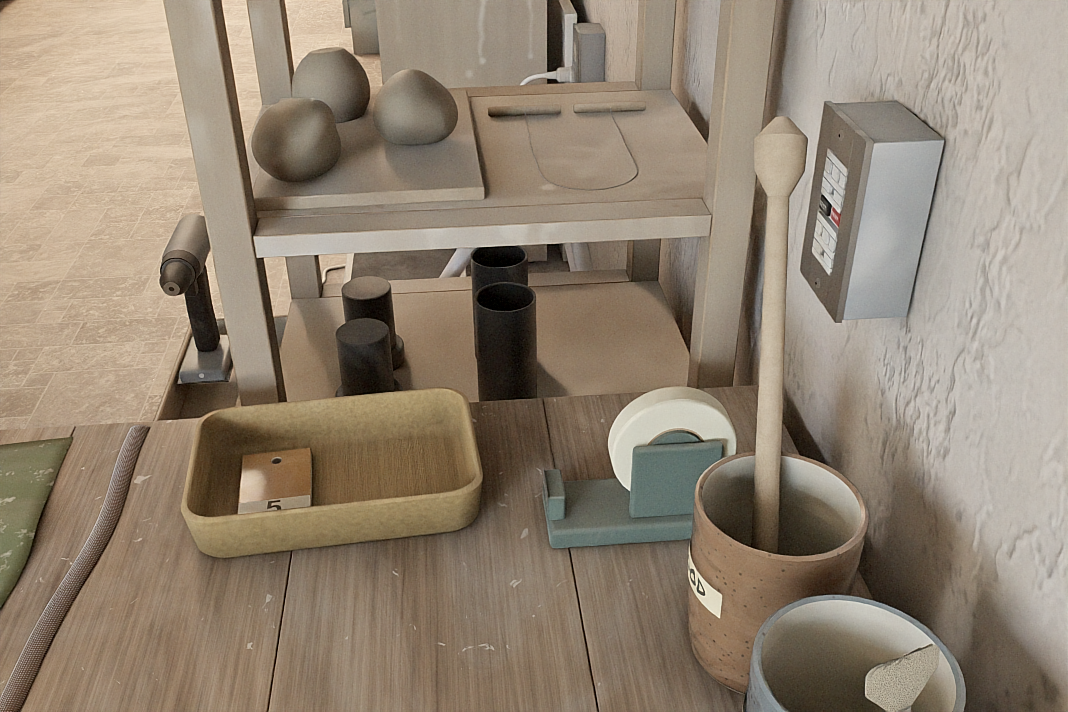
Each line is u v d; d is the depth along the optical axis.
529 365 1.014
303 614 0.647
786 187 0.578
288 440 0.785
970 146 0.548
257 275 0.854
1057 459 0.484
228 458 0.773
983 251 0.540
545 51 1.861
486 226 0.849
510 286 1.019
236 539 0.676
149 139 2.735
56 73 3.244
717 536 0.538
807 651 0.513
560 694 0.593
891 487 0.672
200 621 0.643
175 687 0.599
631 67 1.489
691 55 1.132
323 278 2.044
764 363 0.584
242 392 0.913
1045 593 0.499
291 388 1.078
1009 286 0.516
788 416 0.870
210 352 1.673
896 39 0.625
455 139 0.985
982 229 0.540
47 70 3.272
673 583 0.667
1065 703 0.488
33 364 1.795
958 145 0.561
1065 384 0.475
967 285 0.559
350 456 0.775
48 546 0.702
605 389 1.071
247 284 0.857
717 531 0.538
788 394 0.867
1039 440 0.497
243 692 0.596
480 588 0.665
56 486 0.756
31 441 0.802
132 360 1.803
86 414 1.666
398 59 1.845
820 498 0.592
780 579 0.527
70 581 0.669
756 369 0.960
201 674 0.607
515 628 0.635
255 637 0.631
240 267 0.849
